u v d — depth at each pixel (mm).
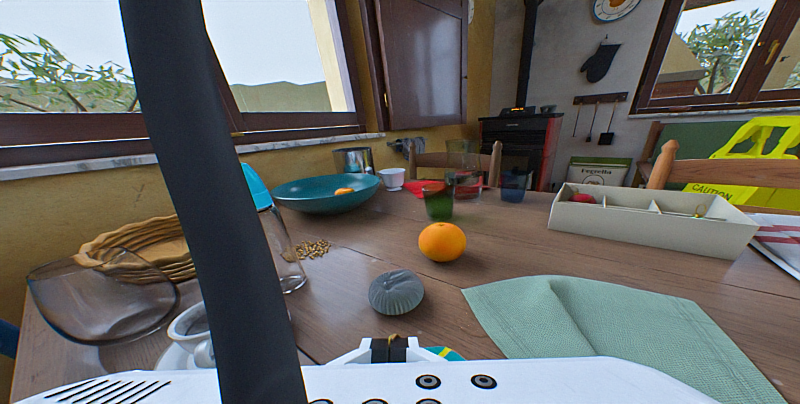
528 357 225
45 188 477
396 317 284
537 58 1848
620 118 1741
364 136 1039
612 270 345
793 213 504
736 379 198
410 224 540
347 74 998
